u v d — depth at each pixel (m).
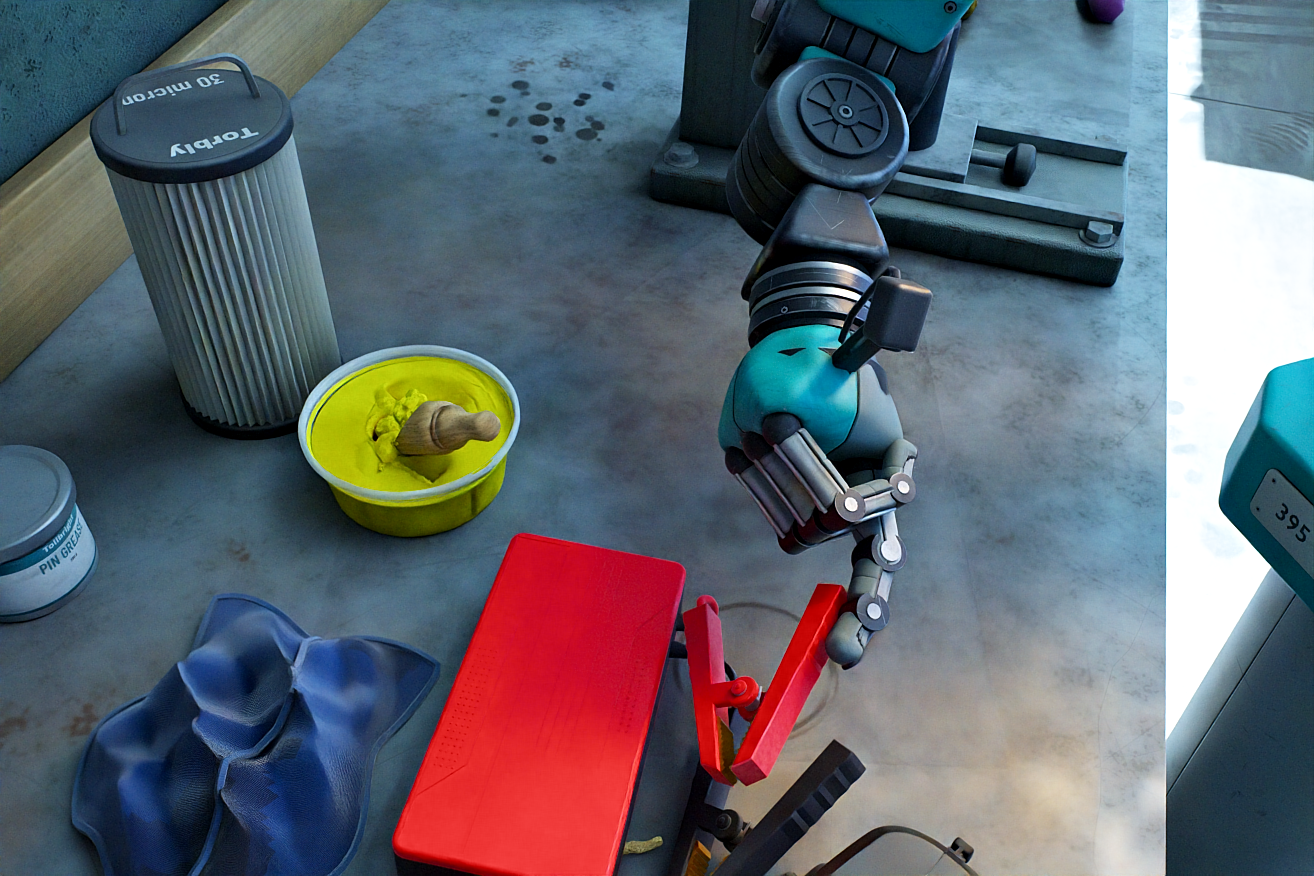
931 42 0.584
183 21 0.853
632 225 0.867
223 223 0.605
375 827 0.541
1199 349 2.212
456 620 0.621
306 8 0.959
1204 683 0.979
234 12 0.875
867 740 0.581
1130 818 0.558
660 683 0.567
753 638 0.620
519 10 1.089
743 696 0.512
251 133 0.596
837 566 0.656
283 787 0.523
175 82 0.627
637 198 0.891
